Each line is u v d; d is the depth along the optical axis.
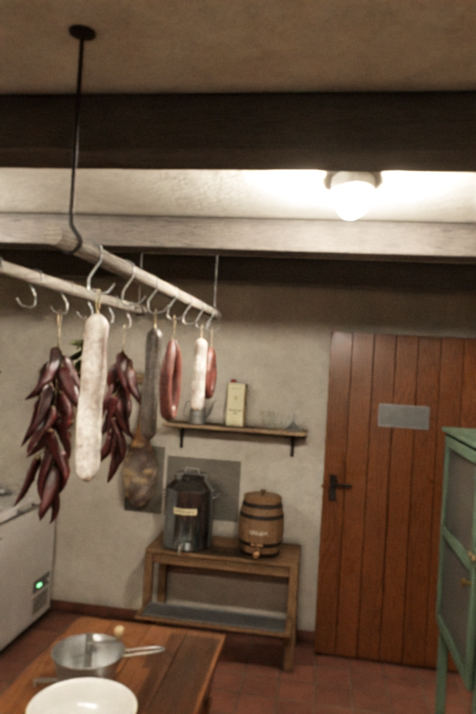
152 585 3.610
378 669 3.536
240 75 1.105
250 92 1.172
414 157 1.142
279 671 3.446
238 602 3.909
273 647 3.735
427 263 2.856
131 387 2.180
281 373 3.903
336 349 3.705
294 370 3.891
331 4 0.873
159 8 0.908
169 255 3.041
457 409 3.581
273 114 1.160
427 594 3.584
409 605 3.598
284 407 3.895
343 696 3.222
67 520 4.092
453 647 2.238
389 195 1.804
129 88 1.186
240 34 0.967
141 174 1.739
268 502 3.503
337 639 3.662
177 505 3.584
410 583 3.600
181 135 1.186
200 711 1.725
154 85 1.166
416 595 3.593
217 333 3.971
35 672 1.835
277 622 3.384
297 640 3.845
